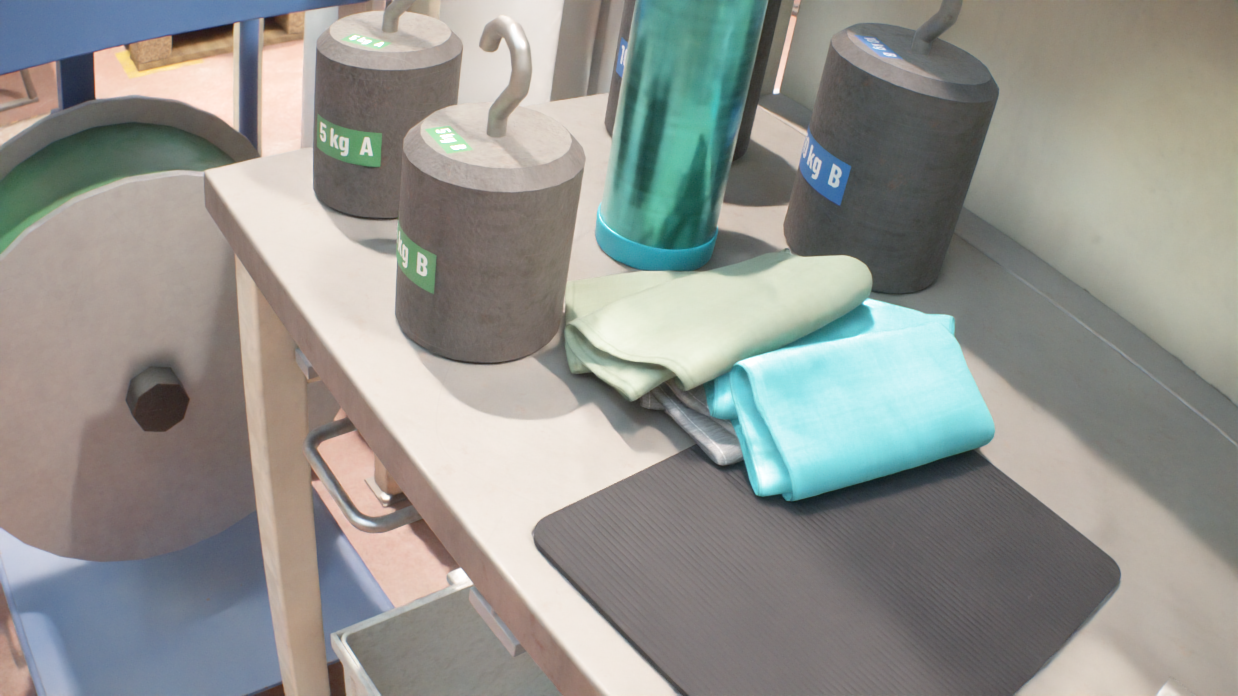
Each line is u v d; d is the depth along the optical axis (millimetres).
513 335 530
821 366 495
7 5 606
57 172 853
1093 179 676
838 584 446
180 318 905
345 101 585
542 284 521
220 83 2488
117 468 948
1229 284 605
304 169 671
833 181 625
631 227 617
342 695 1196
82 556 975
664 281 592
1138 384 621
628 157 597
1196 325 635
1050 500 517
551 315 543
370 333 543
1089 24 638
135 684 1046
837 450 481
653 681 397
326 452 1523
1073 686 417
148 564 1186
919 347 527
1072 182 691
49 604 1100
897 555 465
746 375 491
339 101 587
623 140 596
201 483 1030
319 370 549
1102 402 597
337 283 574
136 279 851
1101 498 524
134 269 844
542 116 528
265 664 1110
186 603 1153
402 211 511
